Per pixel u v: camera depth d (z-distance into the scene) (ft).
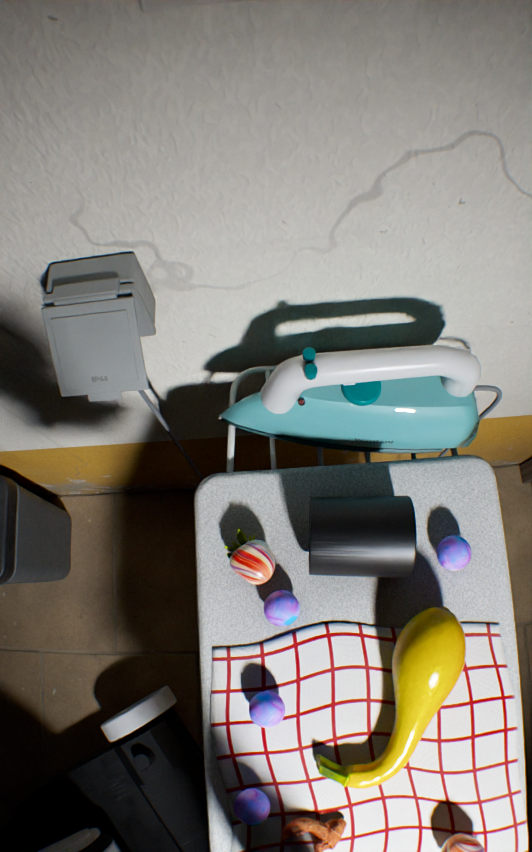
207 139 1.053
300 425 1.784
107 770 3.508
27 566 3.653
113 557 4.600
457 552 1.586
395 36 0.813
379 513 1.520
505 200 1.252
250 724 1.566
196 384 2.396
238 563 1.622
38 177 1.108
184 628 4.355
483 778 1.447
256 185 1.203
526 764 3.753
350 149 1.096
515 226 1.357
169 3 0.631
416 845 1.394
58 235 1.321
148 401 2.005
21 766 4.015
